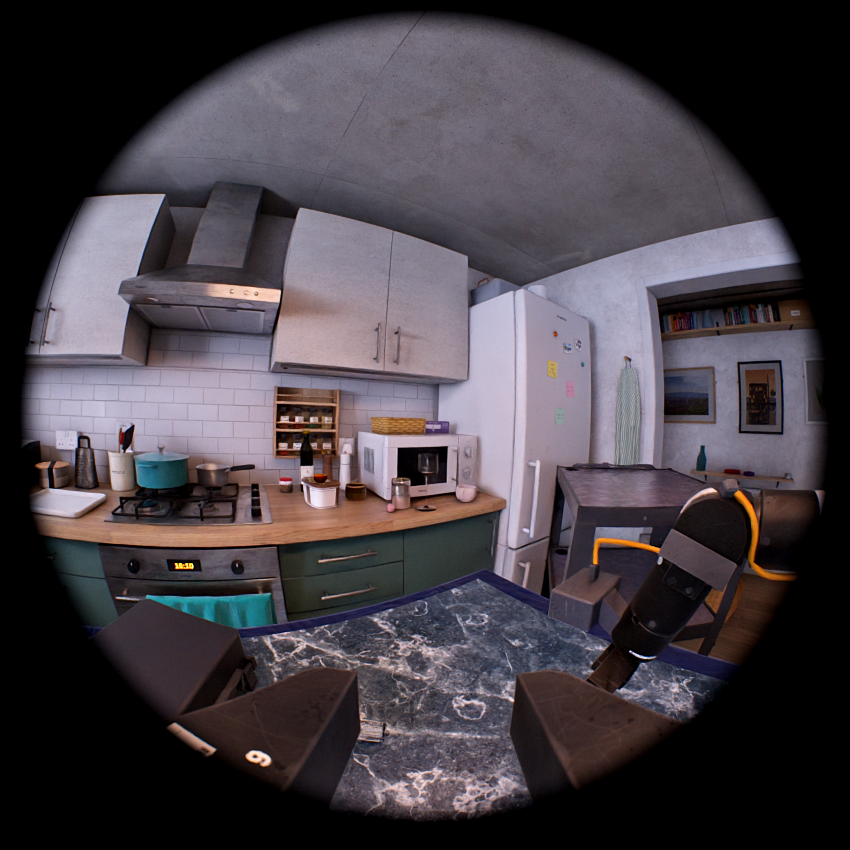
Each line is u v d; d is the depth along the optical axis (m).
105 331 0.675
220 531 0.717
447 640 0.518
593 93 0.496
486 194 1.167
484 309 1.457
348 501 1.179
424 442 1.273
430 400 1.787
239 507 0.932
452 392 1.674
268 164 0.887
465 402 1.575
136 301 0.689
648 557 1.022
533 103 0.608
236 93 0.480
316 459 1.443
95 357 0.686
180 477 0.926
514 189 1.105
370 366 1.259
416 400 1.737
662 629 0.150
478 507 1.189
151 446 1.011
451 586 0.747
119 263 0.671
